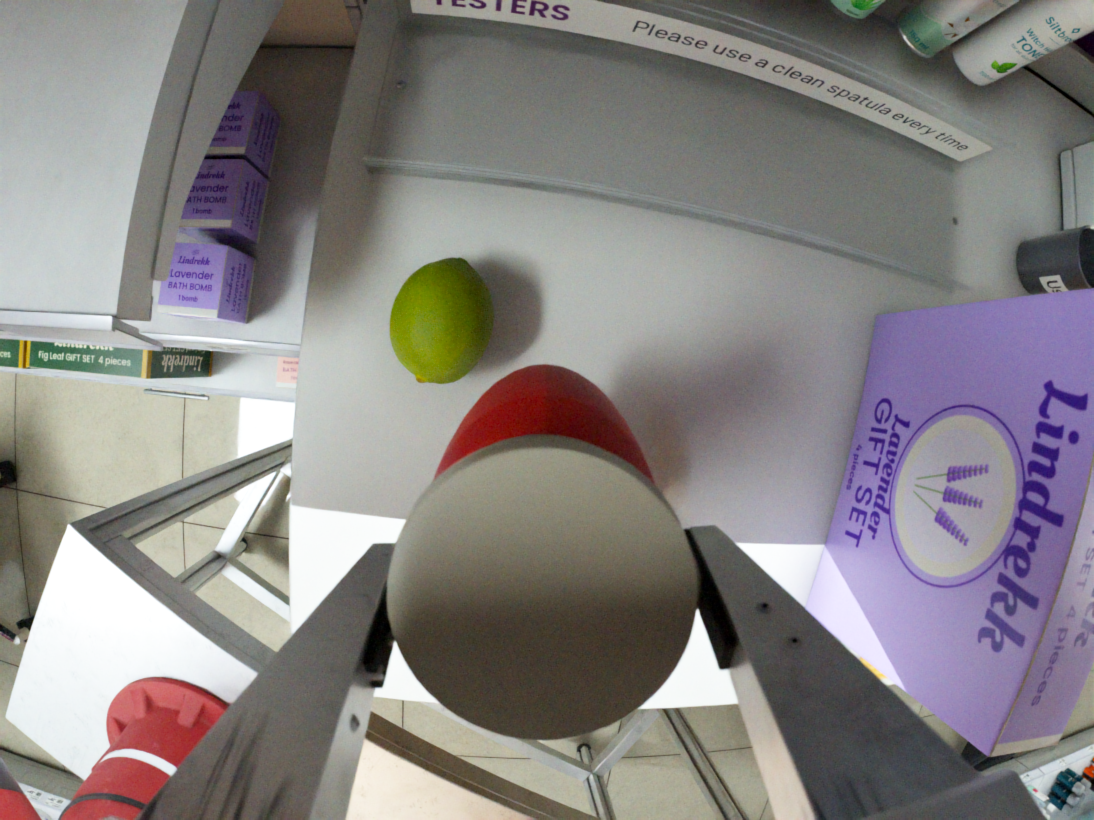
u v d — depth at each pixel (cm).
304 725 6.3
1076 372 18.6
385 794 49.0
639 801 140.3
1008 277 38.2
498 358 33.4
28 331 19.5
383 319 32.2
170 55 17.3
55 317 17.6
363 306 32.0
